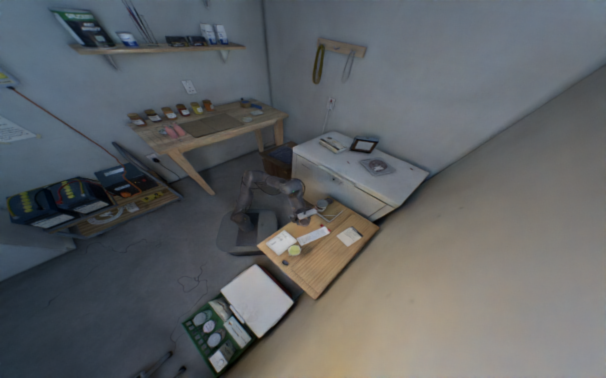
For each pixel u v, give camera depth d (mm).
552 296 175
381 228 1133
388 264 550
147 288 1233
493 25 719
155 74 1186
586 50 631
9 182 1114
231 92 1627
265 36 1460
